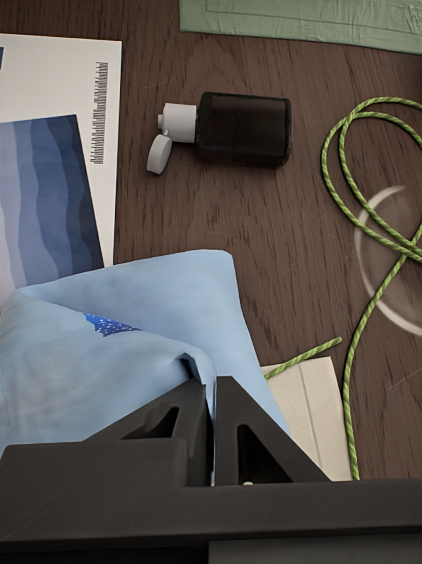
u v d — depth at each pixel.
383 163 0.322
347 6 0.361
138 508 0.071
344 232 0.301
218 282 0.246
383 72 0.347
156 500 0.072
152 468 0.076
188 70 0.326
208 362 0.132
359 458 0.259
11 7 0.325
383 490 0.070
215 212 0.295
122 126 0.306
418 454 0.263
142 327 0.233
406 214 0.311
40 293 0.255
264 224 0.296
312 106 0.330
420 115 0.338
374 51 0.352
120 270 0.246
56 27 0.325
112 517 0.070
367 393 0.271
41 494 0.074
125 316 0.238
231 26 0.342
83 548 0.070
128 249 0.280
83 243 0.274
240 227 0.294
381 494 0.070
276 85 0.331
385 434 0.264
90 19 0.330
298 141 0.319
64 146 0.293
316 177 0.312
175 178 0.299
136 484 0.074
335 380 0.268
